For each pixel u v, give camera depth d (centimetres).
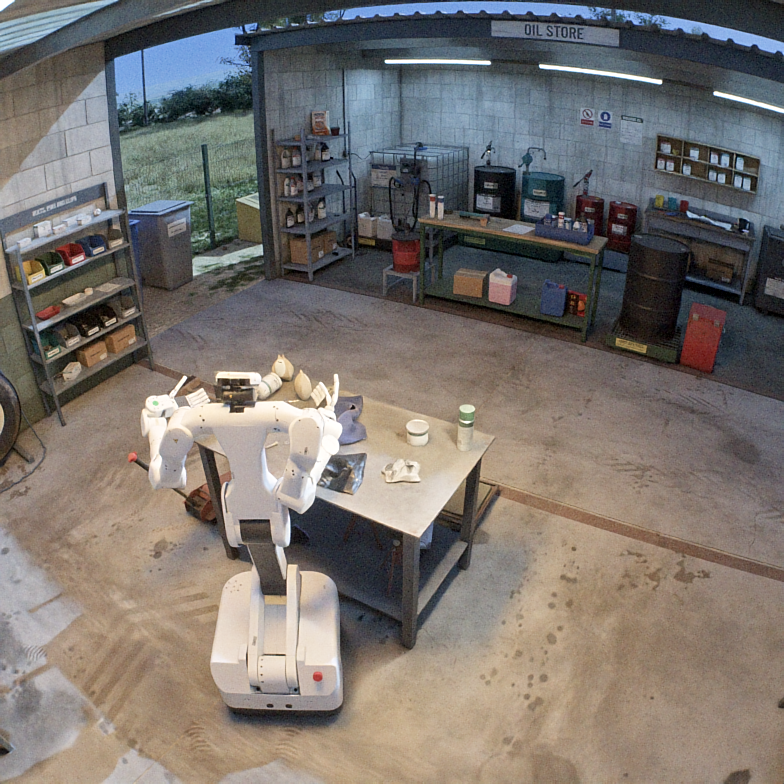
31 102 329.7
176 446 187.6
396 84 782.4
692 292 653.9
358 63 691.3
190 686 231.6
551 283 535.5
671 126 623.7
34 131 342.6
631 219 677.0
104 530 319.2
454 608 276.4
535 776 191.6
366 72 712.4
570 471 367.4
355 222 796.0
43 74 328.1
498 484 359.1
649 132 644.1
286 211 664.8
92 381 466.0
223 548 312.3
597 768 190.5
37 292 393.0
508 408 433.8
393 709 226.1
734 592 265.0
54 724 199.4
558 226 504.0
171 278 656.2
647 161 664.9
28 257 376.4
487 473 368.8
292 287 655.3
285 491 196.0
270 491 198.1
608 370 482.4
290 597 226.4
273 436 262.4
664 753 190.4
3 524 314.7
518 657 247.9
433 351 514.1
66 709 208.4
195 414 186.4
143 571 293.2
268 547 210.7
